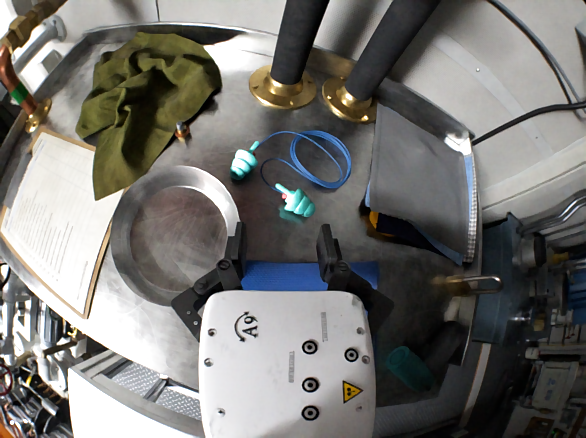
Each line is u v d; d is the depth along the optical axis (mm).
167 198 244
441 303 299
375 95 364
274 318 120
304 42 231
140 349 204
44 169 211
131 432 178
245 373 94
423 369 230
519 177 408
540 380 961
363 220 303
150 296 197
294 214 285
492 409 1143
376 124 351
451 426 974
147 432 187
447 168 367
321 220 290
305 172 293
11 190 174
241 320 118
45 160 214
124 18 259
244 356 101
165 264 226
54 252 194
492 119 319
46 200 204
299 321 120
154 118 276
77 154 233
